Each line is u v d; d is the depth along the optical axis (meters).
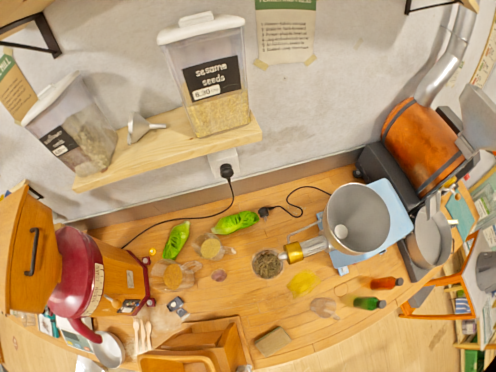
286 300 0.517
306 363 0.826
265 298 0.531
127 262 0.514
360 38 0.299
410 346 0.621
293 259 0.423
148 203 0.657
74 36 0.176
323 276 0.543
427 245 0.457
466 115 0.203
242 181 0.680
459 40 0.163
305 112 0.484
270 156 0.617
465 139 0.242
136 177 0.541
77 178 0.309
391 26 0.257
